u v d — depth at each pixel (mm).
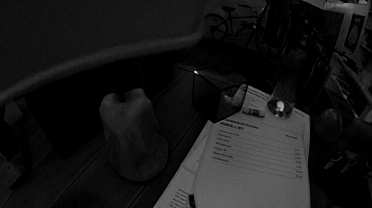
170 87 393
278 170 230
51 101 173
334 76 1496
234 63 2539
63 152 218
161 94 370
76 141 237
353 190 160
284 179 217
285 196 195
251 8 2332
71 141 231
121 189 205
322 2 2590
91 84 223
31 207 143
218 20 3111
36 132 260
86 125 251
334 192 172
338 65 1433
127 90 353
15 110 251
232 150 263
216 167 239
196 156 254
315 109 500
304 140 278
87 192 192
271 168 234
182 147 267
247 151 261
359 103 874
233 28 3061
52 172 202
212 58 2621
